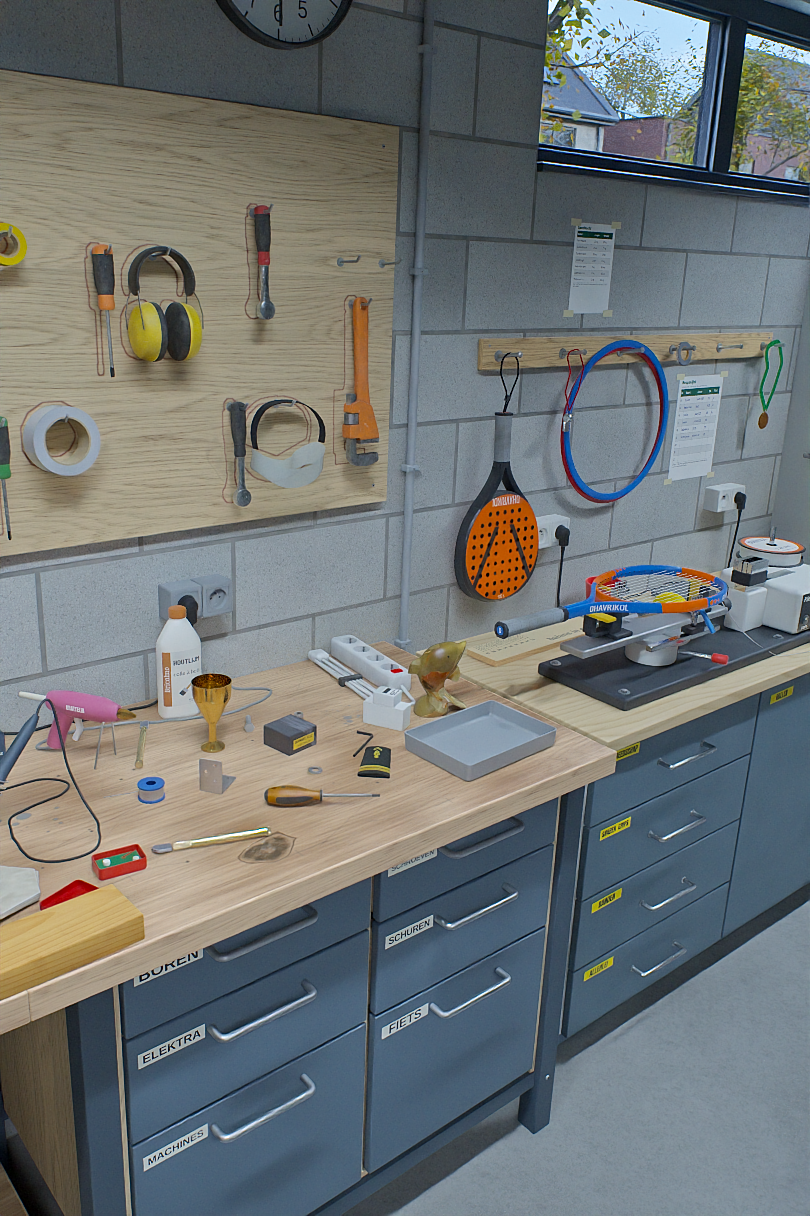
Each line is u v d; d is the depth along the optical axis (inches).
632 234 101.75
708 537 125.00
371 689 82.73
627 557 115.58
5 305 65.08
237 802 65.86
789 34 113.34
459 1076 76.82
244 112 71.77
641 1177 82.05
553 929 79.30
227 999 59.57
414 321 86.41
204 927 54.30
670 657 93.51
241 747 73.21
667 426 113.79
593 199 96.99
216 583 79.31
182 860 59.37
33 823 62.53
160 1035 57.05
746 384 121.40
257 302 76.40
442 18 80.97
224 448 77.91
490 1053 78.66
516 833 73.19
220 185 72.09
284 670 87.05
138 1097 57.24
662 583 121.37
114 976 51.40
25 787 66.63
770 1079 92.57
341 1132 69.62
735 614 103.19
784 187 120.03
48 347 67.50
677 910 97.98
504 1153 83.75
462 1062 76.58
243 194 73.37
